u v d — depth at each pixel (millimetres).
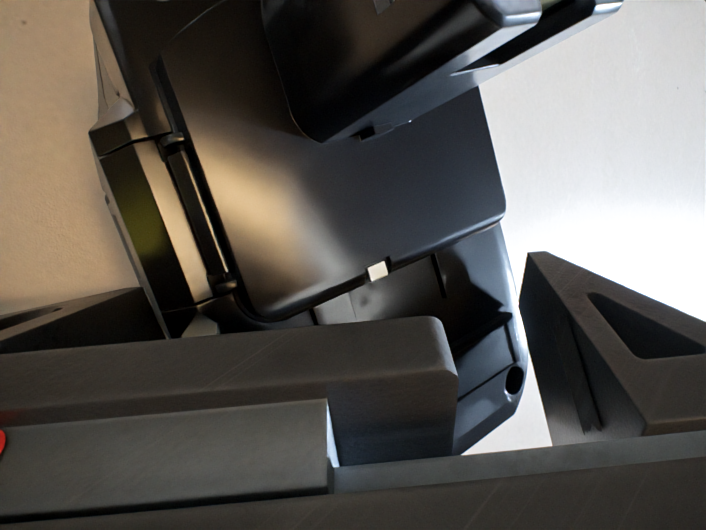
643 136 251
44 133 113
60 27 114
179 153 66
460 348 98
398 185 83
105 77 79
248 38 68
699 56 282
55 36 113
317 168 75
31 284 112
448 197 89
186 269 72
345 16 52
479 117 93
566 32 50
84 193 117
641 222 251
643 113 250
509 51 56
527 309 101
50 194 114
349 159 78
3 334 61
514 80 198
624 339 83
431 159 87
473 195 92
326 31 56
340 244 77
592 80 226
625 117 242
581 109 222
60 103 114
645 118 252
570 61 217
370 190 80
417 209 85
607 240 235
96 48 77
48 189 113
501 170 195
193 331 75
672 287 270
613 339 74
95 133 70
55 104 114
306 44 61
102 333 80
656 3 256
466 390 99
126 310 89
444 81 56
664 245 264
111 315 84
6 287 109
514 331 106
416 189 85
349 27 52
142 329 95
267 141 70
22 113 110
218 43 66
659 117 259
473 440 103
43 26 112
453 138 89
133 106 68
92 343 77
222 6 66
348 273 78
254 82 69
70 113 115
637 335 81
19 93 110
